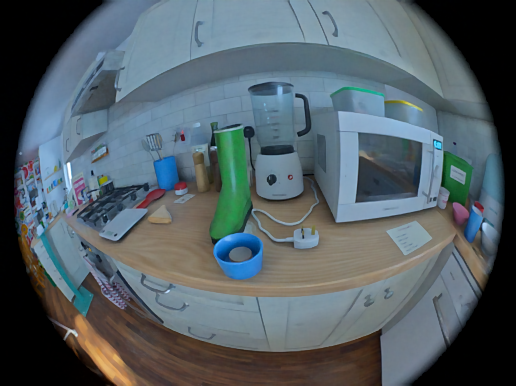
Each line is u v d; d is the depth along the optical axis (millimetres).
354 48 294
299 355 595
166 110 758
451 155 266
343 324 395
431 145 259
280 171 528
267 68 598
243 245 351
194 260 336
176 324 601
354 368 312
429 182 301
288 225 432
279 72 639
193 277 289
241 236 345
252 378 432
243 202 438
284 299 335
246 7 270
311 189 632
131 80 401
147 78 401
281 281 271
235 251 329
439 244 194
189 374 382
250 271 280
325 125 421
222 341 594
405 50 197
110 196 758
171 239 412
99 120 700
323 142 475
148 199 678
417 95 452
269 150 536
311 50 377
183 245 387
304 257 320
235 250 328
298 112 704
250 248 348
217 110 741
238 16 296
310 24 282
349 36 273
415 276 298
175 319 536
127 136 838
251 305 360
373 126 292
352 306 341
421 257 211
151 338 610
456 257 131
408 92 495
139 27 251
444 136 451
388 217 382
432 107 466
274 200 579
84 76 318
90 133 632
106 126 805
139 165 905
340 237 357
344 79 599
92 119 611
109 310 660
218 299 381
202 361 542
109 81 404
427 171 292
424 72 206
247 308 369
